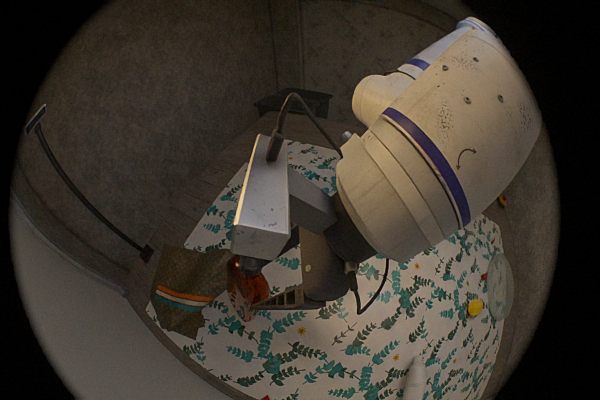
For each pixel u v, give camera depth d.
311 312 0.403
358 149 0.100
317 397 0.266
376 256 0.468
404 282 0.410
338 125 0.893
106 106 0.509
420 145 0.061
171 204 1.376
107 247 0.814
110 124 0.602
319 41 1.489
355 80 1.770
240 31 1.105
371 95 0.193
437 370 0.221
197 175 1.574
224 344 0.361
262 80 1.859
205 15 0.675
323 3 0.956
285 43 1.580
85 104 0.347
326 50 1.571
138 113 0.770
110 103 0.527
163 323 0.362
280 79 2.098
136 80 0.613
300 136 0.836
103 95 0.444
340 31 1.257
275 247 0.080
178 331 0.372
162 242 0.546
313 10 1.095
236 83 1.507
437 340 0.283
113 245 0.869
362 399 0.240
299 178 0.115
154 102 0.846
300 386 0.290
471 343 0.216
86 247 0.595
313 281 0.128
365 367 0.298
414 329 0.327
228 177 0.701
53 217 0.315
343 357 0.325
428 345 0.285
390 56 1.246
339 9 0.970
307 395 0.272
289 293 0.165
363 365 0.302
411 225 0.076
